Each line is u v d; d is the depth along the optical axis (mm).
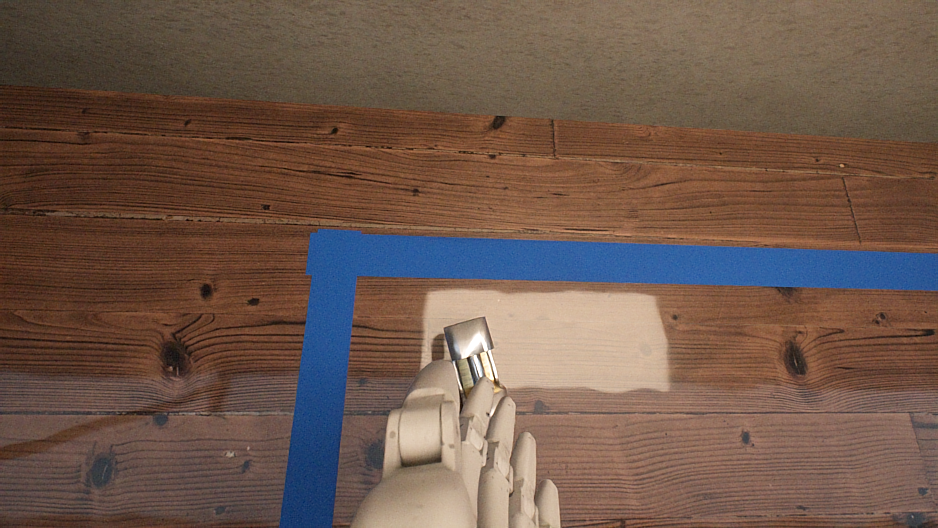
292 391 256
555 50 338
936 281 320
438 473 56
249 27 323
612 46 331
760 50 329
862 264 318
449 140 314
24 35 342
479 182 307
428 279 283
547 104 420
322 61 362
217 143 296
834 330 301
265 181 292
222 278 271
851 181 338
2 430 236
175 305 263
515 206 304
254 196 288
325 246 283
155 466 238
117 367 251
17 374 245
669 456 266
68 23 326
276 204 288
